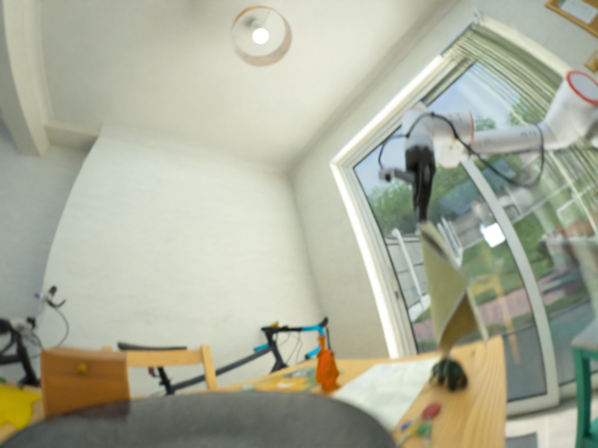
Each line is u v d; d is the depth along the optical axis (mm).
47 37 477
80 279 707
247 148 1762
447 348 261
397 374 352
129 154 1250
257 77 1207
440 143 433
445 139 387
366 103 1365
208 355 555
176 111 1288
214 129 1512
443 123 370
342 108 1519
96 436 91
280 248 1570
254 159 1887
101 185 1021
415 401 214
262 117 1505
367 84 1326
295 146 1843
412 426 149
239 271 1284
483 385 153
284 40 848
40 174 893
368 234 1341
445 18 759
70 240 759
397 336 969
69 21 491
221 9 783
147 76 998
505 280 1962
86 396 172
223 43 961
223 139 1620
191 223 1279
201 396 292
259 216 1632
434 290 267
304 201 1869
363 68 1225
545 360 258
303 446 145
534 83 395
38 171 887
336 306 1322
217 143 1643
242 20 863
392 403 237
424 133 387
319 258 1572
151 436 146
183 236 1200
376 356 949
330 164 1650
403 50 1058
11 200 666
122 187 1109
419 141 382
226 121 1471
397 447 89
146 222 1102
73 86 823
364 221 1399
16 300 480
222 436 184
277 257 1508
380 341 963
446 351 252
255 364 976
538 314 377
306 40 1024
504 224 624
